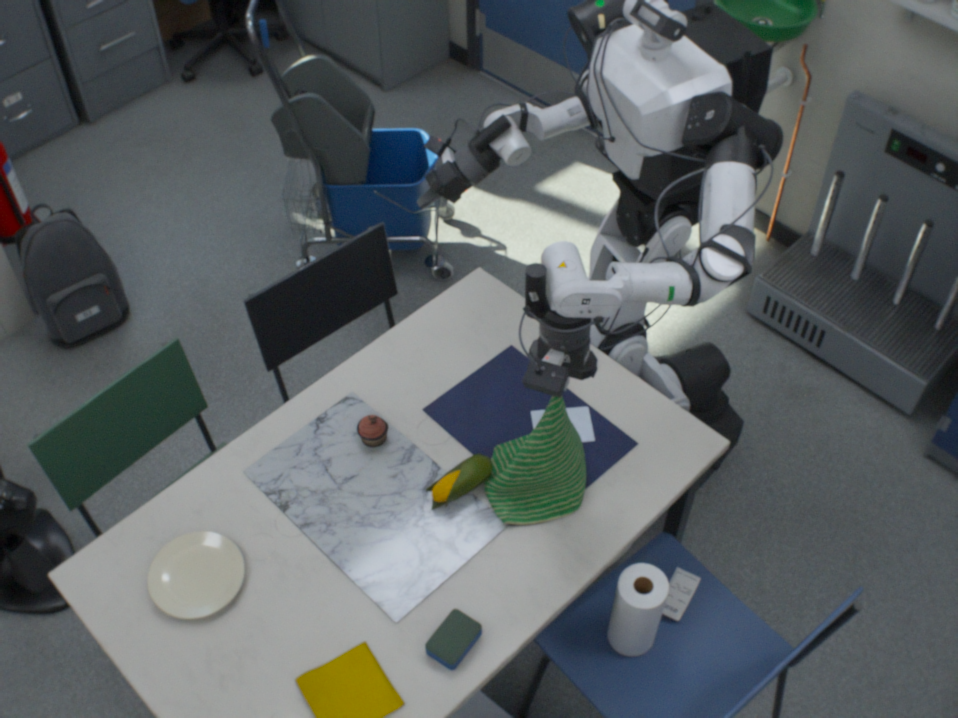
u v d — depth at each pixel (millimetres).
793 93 3113
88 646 2503
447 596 1813
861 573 2639
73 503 2085
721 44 1827
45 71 3771
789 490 2822
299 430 2061
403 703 1673
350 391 2134
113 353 3181
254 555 1869
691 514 2773
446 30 4199
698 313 3286
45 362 3157
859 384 3081
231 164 3829
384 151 3345
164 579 1823
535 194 3691
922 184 2827
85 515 2141
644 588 1934
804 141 3191
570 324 1603
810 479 2846
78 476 2067
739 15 2794
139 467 2883
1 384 3095
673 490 1964
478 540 1888
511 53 4016
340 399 2120
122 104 4115
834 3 2811
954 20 2449
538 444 1830
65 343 3163
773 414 3005
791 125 3193
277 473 1990
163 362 2123
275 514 1930
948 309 2893
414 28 4049
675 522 2247
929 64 2694
